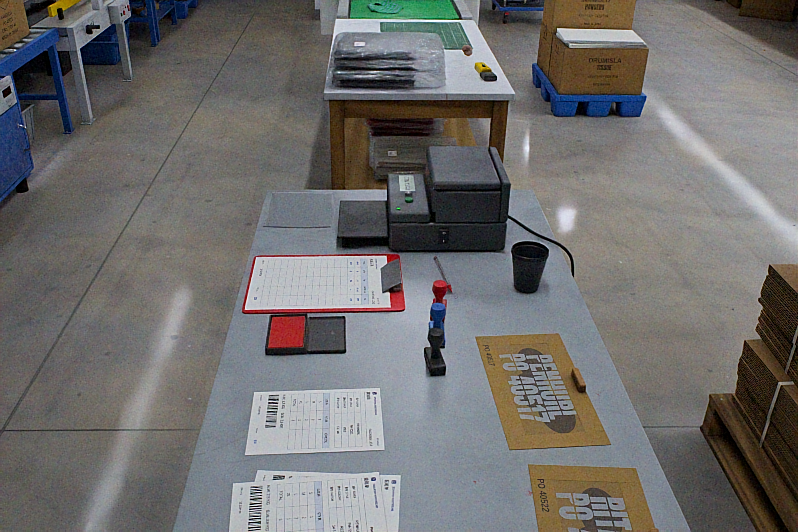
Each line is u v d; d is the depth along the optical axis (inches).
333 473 43.79
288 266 64.21
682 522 41.11
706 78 230.70
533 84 222.47
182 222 141.31
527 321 57.82
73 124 186.82
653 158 172.85
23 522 79.96
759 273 127.95
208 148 174.16
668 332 112.34
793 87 223.74
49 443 90.25
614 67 191.87
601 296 120.83
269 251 66.81
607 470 44.32
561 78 193.18
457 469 44.28
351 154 152.02
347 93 121.19
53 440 90.70
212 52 248.82
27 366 103.02
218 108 199.15
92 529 79.30
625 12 199.93
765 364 80.70
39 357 104.80
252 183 157.33
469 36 155.85
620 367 104.78
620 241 137.29
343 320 57.36
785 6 301.67
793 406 75.79
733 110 204.07
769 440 81.84
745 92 218.64
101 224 140.11
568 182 160.21
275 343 53.93
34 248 131.78
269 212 73.48
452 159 68.12
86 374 101.71
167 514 81.18
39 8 191.30
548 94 207.17
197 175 160.53
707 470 88.00
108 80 219.64
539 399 49.87
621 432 47.23
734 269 129.01
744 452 82.80
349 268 64.07
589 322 57.83
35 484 84.60
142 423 93.51
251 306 58.75
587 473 44.09
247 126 187.43
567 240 137.32
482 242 66.59
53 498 82.88
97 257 129.36
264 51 250.93
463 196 64.34
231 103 202.93
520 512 41.54
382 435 46.61
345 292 60.73
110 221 141.22
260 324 56.94
